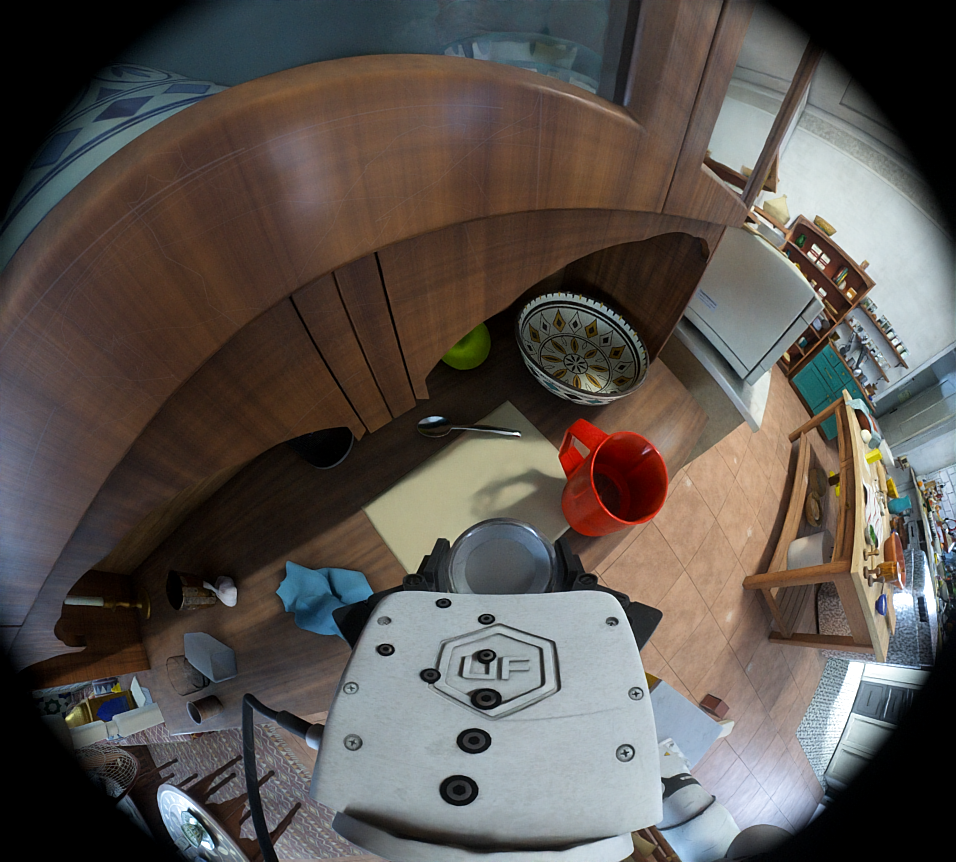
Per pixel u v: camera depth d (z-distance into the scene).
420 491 0.399
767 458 1.279
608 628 0.070
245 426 0.072
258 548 0.342
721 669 0.642
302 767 0.411
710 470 1.280
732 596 0.878
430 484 0.404
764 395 0.487
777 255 0.217
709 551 1.052
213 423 0.060
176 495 0.295
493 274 0.093
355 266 0.061
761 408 0.465
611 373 0.474
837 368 0.901
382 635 0.074
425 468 0.415
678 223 0.126
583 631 0.071
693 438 0.429
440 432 0.436
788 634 0.479
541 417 0.451
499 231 0.077
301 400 0.084
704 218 0.096
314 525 0.370
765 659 0.546
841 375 0.869
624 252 0.394
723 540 1.065
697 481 1.257
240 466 0.400
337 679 0.251
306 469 0.411
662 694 0.256
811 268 0.862
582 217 0.088
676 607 0.936
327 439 0.362
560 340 0.513
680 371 0.655
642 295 0.424
